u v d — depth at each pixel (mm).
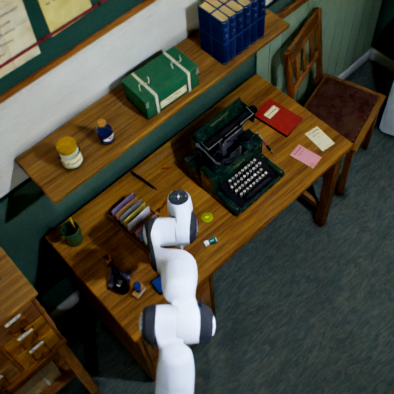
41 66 1951
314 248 3198
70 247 2478
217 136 2495
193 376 1619
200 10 2207
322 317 2988
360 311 2992
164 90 2143
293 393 2798
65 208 2554
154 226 1935
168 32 2323
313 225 3275
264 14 2300
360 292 3046
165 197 2580
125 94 2239
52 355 2303
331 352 2890
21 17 1775
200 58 2350
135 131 2172
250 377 2851
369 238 3209
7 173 2166
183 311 1633
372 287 3056
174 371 1572
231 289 3103
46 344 2155
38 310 2015
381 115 3657
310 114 2775
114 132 2176
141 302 2324
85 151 2137
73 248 2474
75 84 2133
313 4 2968
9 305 1866
